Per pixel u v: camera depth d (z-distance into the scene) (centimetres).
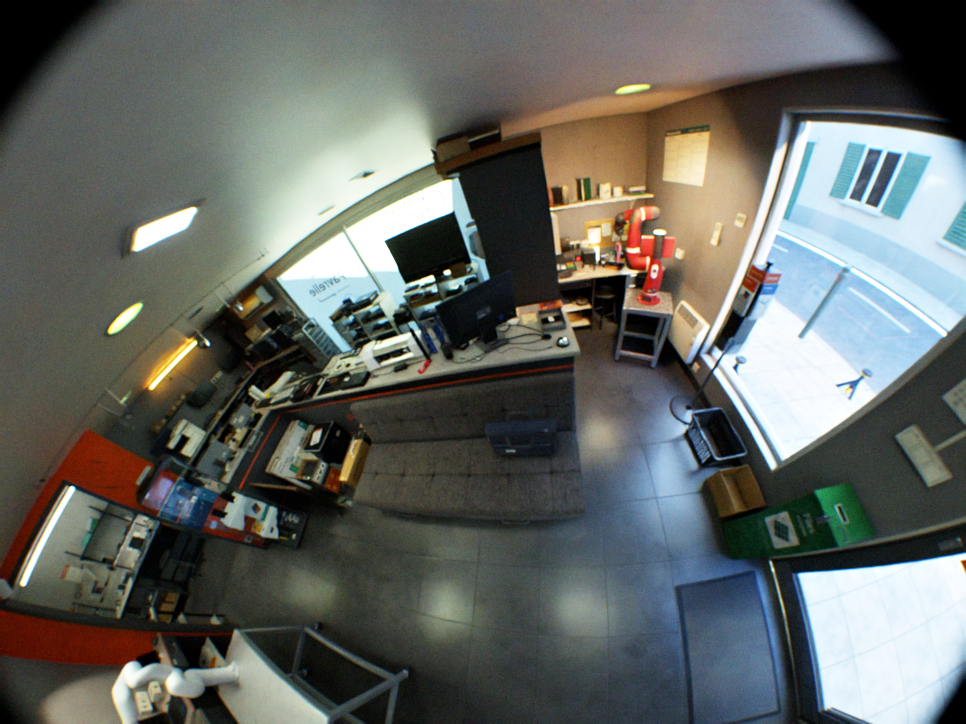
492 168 98.1
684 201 117.9
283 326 307.8
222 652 117.8
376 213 220.8
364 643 127.9
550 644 103.2
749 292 74.5
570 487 124.9
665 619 89.1
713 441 137.3
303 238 229.4
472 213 121.1
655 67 36.0
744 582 79.6
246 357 386.5
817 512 43.8
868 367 92.6
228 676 60.3
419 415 168.0
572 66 39.9
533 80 49.1
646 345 216.9
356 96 33.0
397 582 154.7
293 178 62.0
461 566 151.0
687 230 128.1
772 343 156.4
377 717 90.6
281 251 212.1
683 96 62.2
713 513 111.5
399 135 72.6
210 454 175.1
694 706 52.9
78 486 60.1
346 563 175.3
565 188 164.0
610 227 200.4
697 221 113.8
